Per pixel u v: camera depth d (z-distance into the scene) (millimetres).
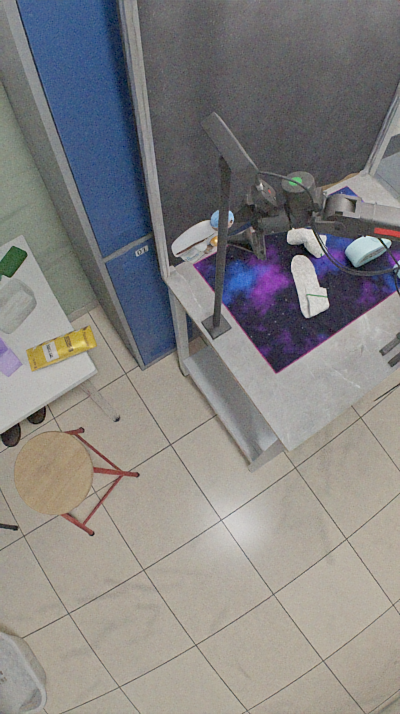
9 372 1128
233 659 1472
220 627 1525
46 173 998
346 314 1096
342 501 1719
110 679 1427
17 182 1161
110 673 1438
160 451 1802
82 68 570
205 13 523
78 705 1370
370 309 1103
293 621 1533
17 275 1269
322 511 1704
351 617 1529
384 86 943
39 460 1339
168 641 1501
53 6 441
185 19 521
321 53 722
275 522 1690
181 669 1454
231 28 571
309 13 611
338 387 1023
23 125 899
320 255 1156
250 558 1634
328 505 1713
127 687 1416
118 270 1143
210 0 502
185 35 550
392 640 1478
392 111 1024
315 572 1608
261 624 1529
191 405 1876
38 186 1228
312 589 1581
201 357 1714
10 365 1116
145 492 1735
